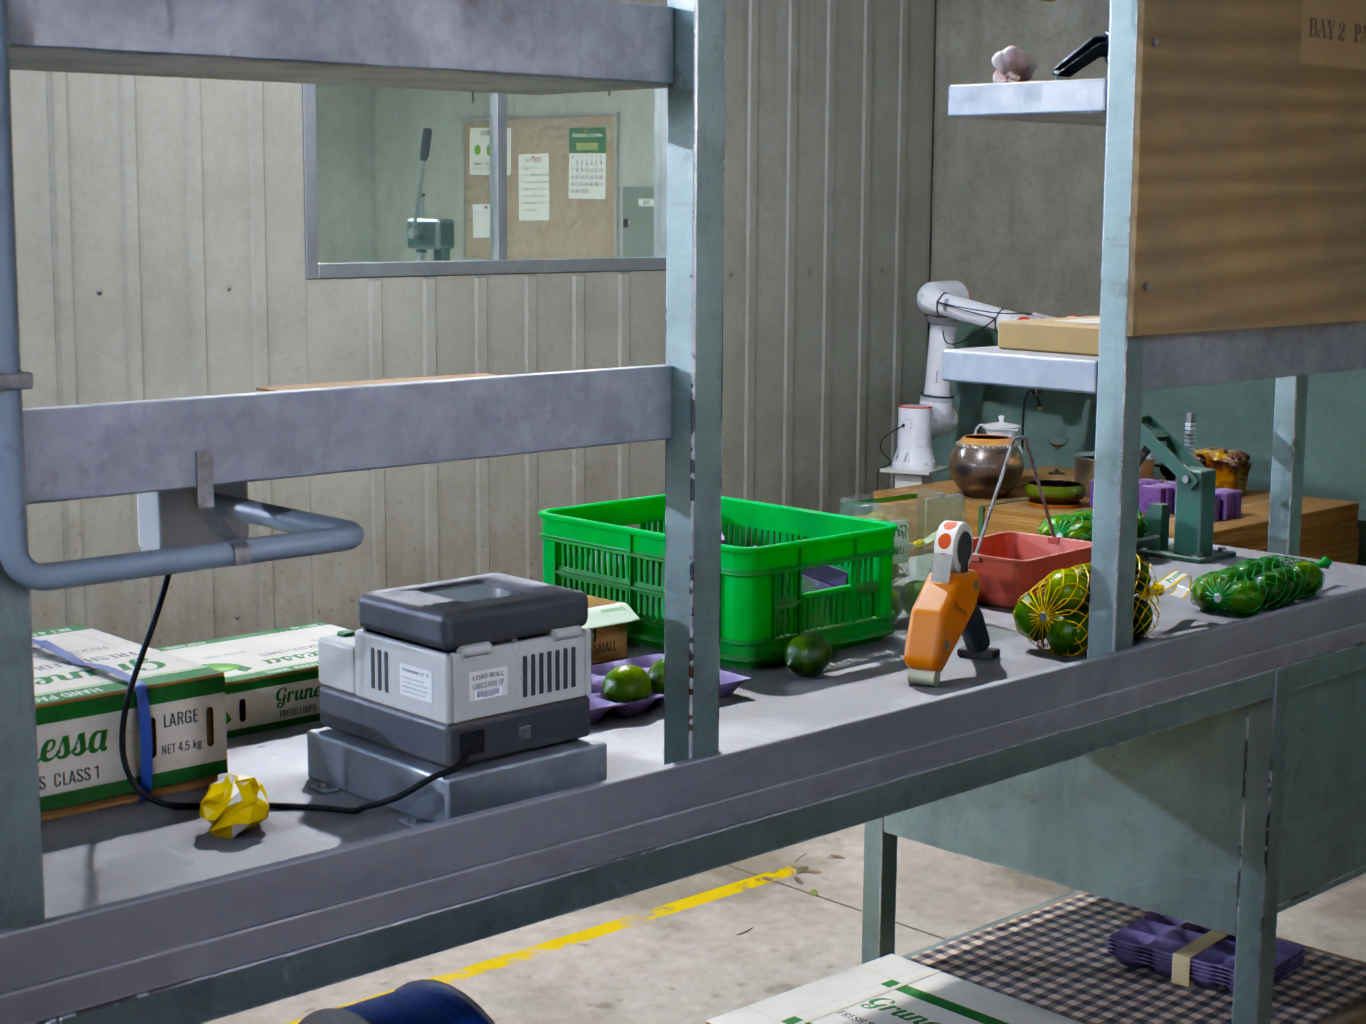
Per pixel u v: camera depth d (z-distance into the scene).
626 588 2.633
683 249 1.877
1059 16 6.907
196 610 5.465
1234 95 2.444
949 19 7.252
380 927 1.693
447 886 1.734
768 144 6.765
